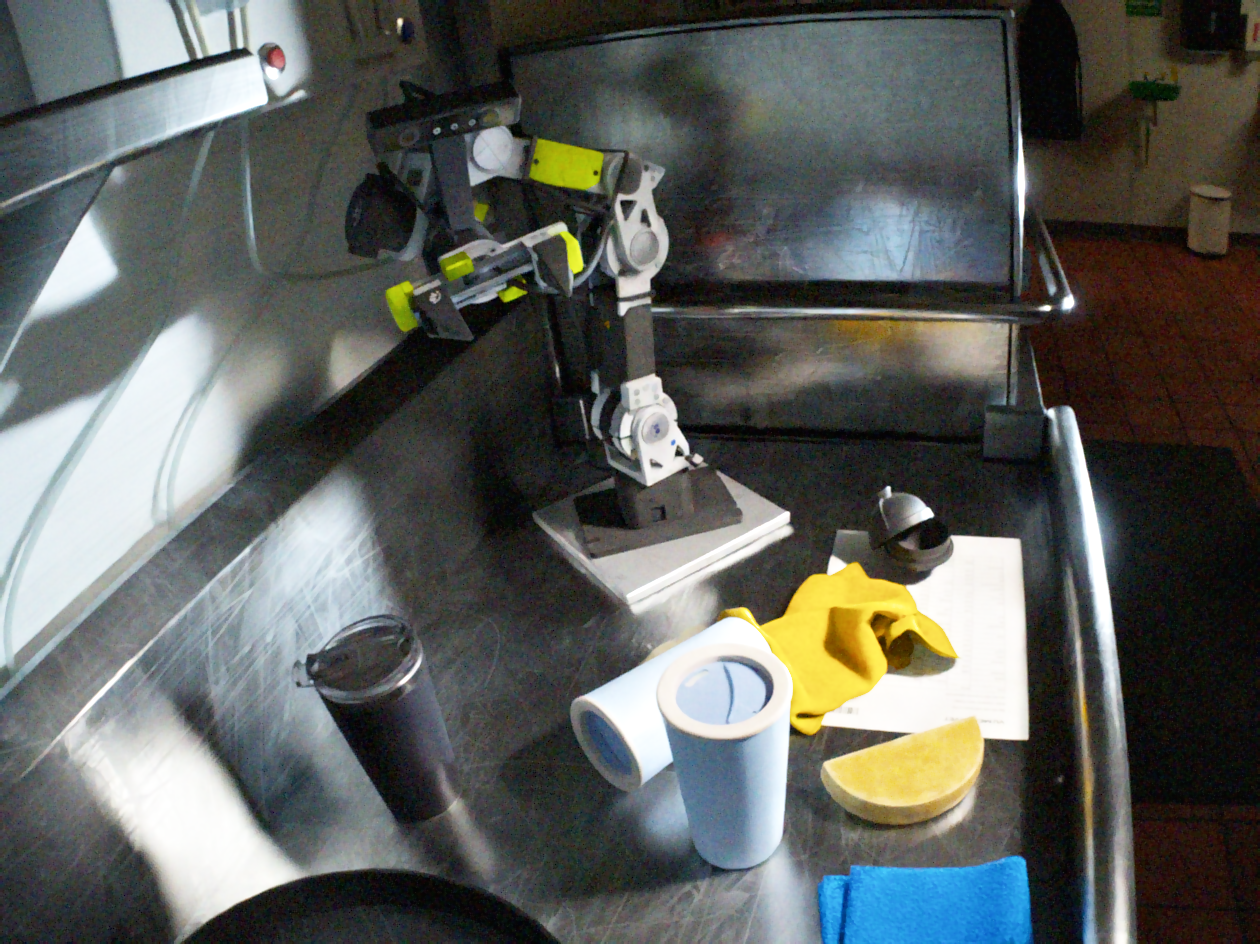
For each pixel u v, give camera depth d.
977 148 0.904
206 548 0.681
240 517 0.719
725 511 1.008
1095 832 0.506
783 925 0.569
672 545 0.982
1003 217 0.935
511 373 1.132
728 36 0.936
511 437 1.141
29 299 0.349
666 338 1.175
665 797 0.694
